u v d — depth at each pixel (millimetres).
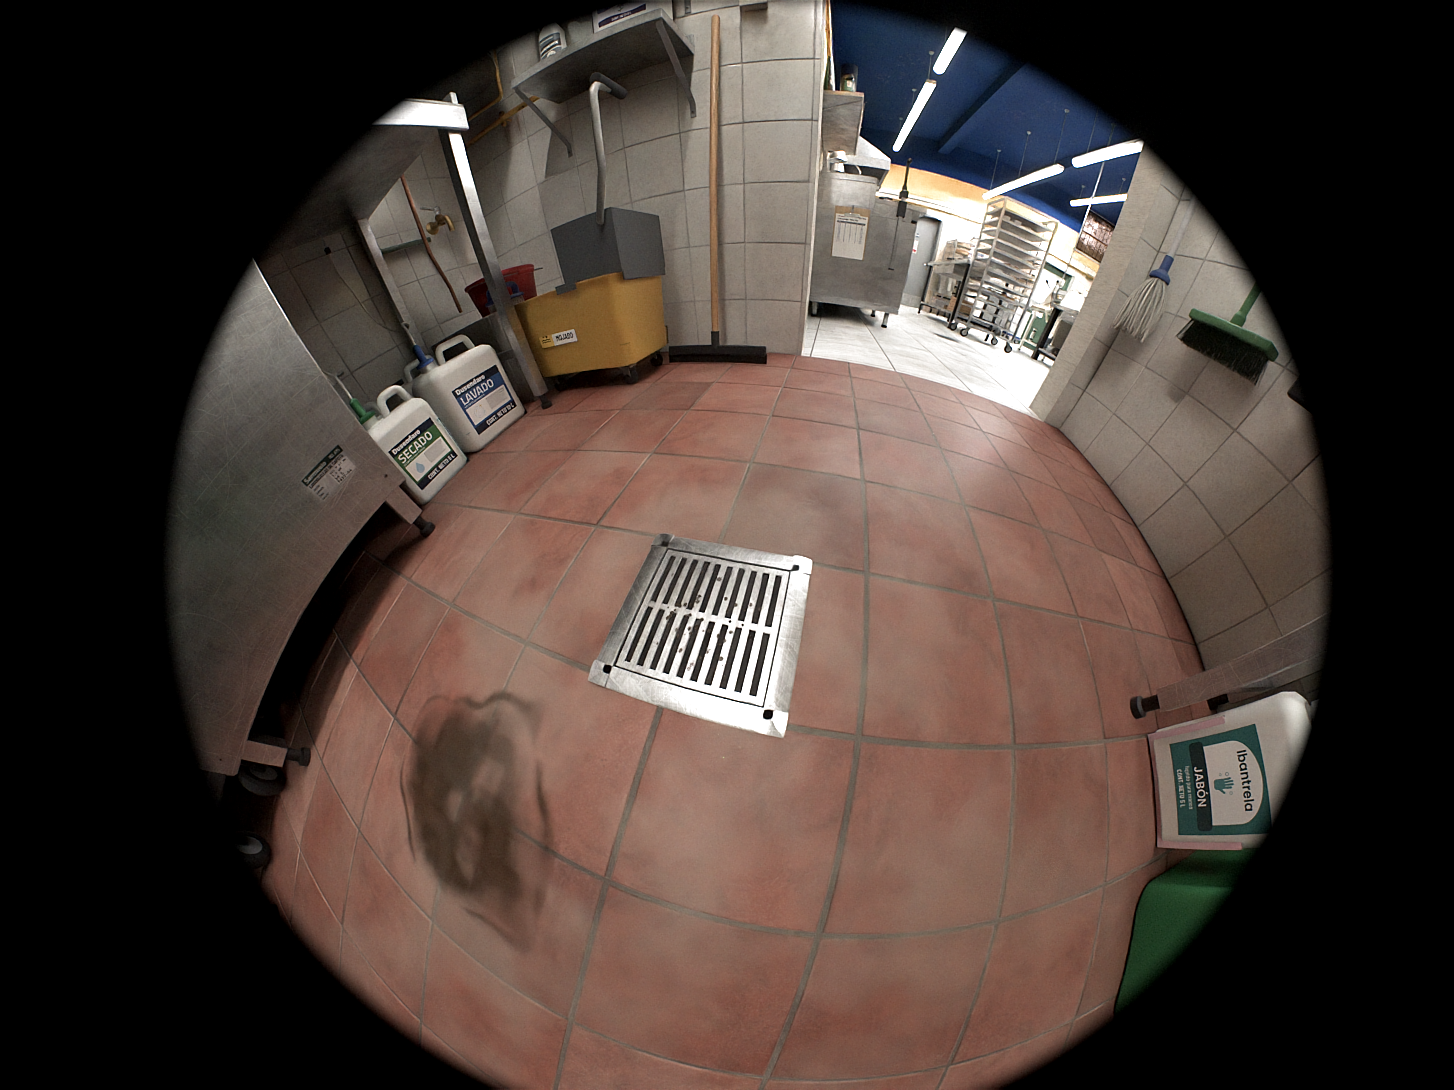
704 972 109
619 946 118
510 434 625
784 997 92
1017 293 1456
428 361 373
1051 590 323
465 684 253
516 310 495
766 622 309
